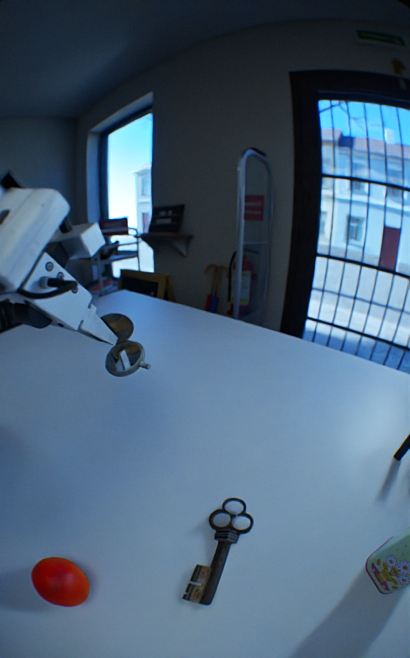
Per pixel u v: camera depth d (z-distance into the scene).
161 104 1.201
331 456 0.276
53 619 0.072
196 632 0.090
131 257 1.827
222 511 0.213
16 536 0.149
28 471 0.237
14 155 1.488
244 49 0.679
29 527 0.166
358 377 0.438
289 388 0.420
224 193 1.267
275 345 0.567
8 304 2.069
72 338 0.593
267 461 0.282
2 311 1.736
